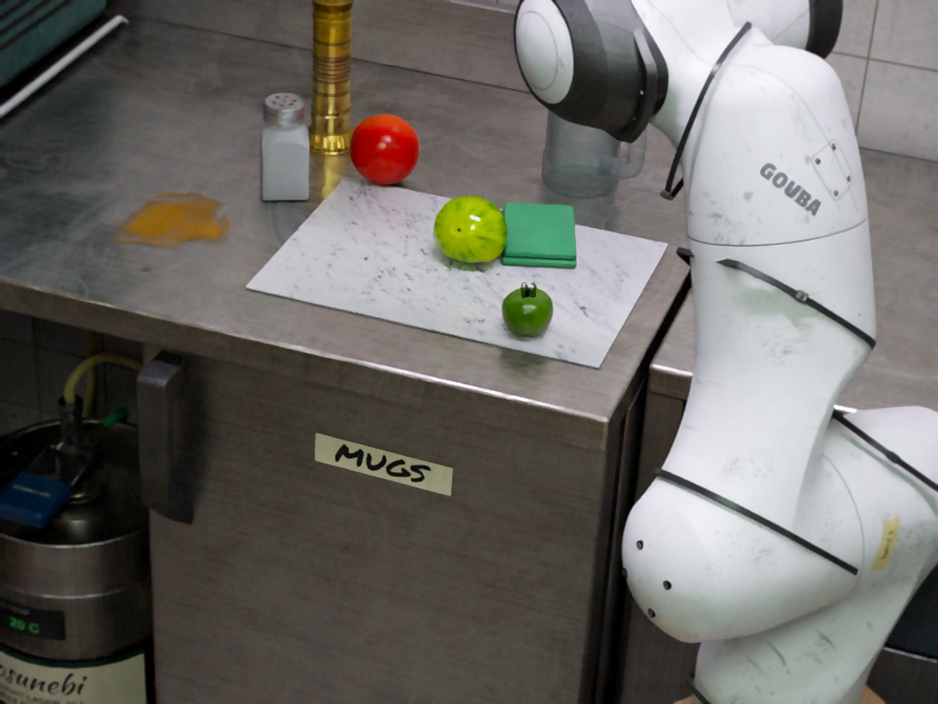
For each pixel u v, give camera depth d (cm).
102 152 205.5
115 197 197.6
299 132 195.8
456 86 223.0
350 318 180.7
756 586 122.8
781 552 123.1
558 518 178.6
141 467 185.6
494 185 203.7
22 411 273.7
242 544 192.6
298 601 193.8
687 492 123.8
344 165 205.7
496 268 189.1
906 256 195.4
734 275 122.2
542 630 185.5
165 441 183.1
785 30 127.5
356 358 175.2
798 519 123.3
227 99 217.4
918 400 174.0
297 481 186.6
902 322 184.9
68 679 225.0
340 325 179.6
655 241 195.0
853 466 127.3
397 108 217.6
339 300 182.8
